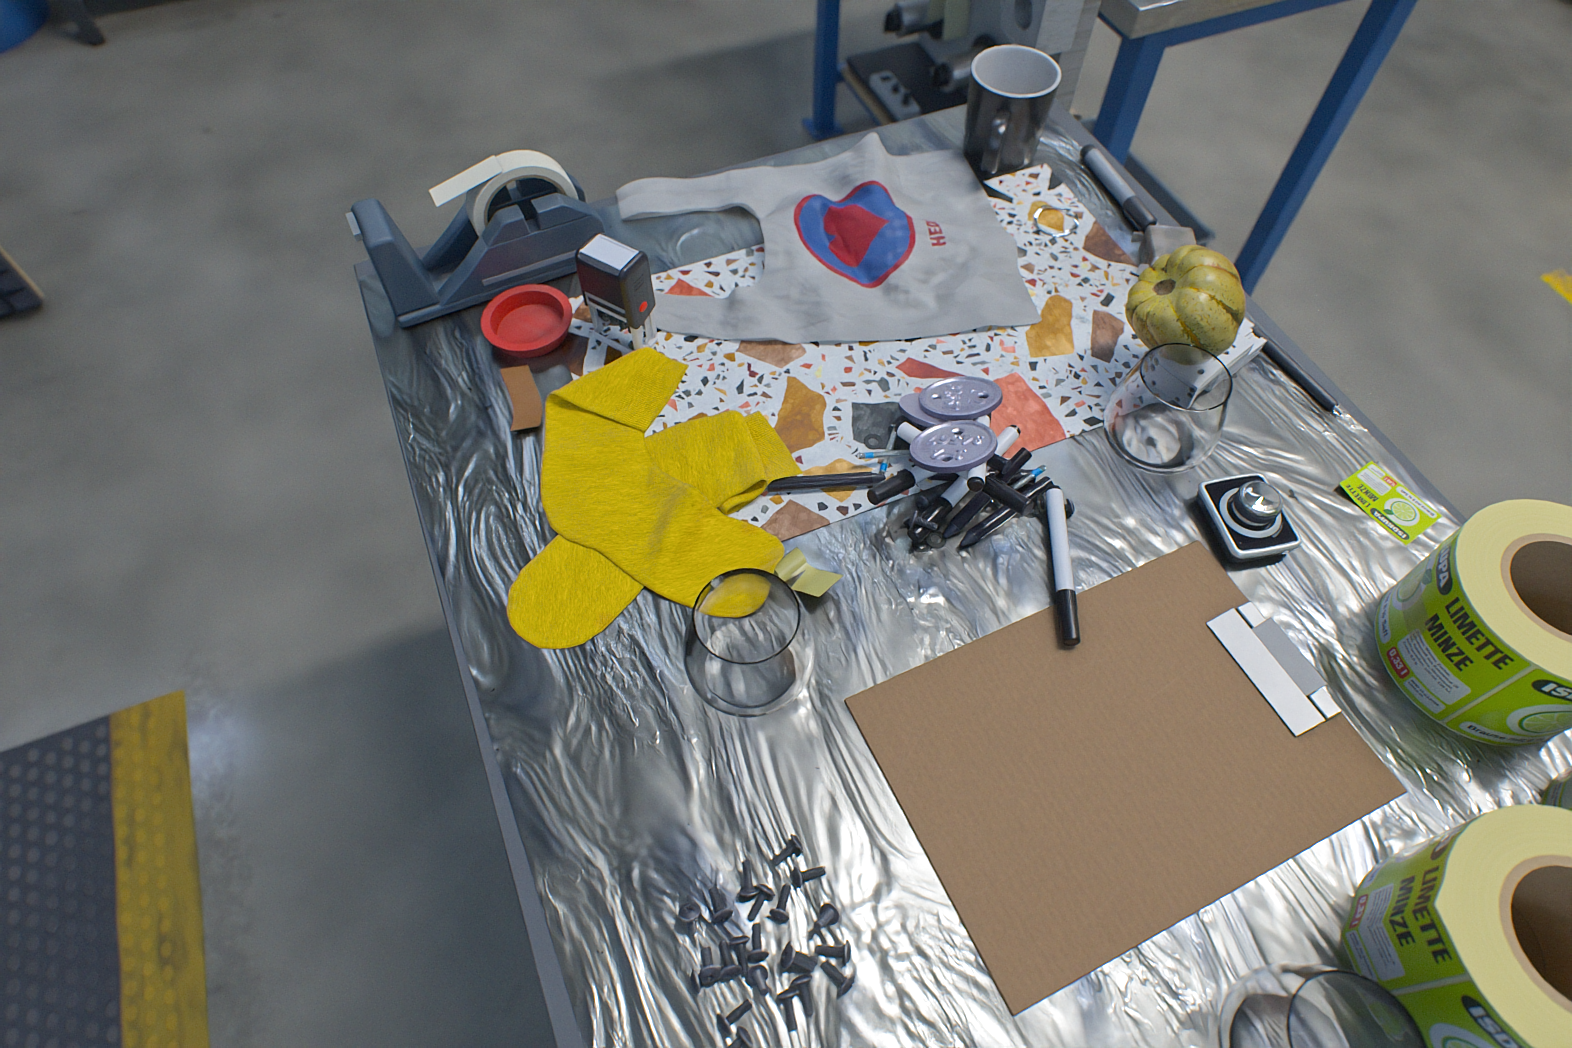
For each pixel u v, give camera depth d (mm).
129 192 2278
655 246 947
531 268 893
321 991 1338
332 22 2691
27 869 1420
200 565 1715
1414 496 789
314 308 2072
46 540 1741
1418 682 677
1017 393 845
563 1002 577
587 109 2479
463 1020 1320
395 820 1470
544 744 665
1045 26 1061
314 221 2228
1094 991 583
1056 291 916
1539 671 595
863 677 695
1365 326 2076
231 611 1665
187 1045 1296
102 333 2025
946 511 752
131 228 2208
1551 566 663
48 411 1907
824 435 817
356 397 1935
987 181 1007
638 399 831
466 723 1557
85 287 2100
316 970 1353
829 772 656
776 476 774
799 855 625
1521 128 2477
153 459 1844
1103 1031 571
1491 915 511
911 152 1034
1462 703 654
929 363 863
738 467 784
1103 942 595
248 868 1428
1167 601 729
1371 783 653
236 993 1336
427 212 2250
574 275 923
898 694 685
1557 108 2527
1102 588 735
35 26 2640
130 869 1421
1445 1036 531
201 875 1422
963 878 615
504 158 839
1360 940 582
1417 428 1920
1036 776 653
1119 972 589
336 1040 1305
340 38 2648
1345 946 597
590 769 655
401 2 2753
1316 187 2336
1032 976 584
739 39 2666
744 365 860
